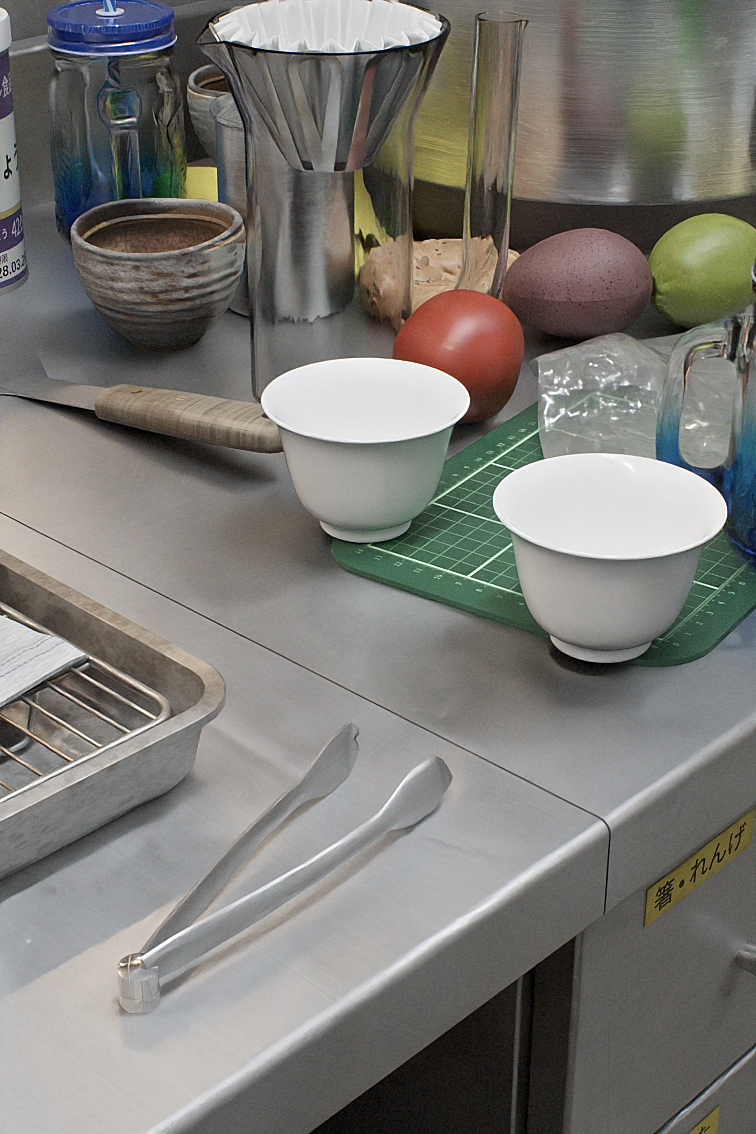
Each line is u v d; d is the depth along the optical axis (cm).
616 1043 75.3
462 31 107.7
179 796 67.8
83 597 73.0
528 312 103.2
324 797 67.8
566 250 101.9
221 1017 57.9
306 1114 58.6
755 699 73.5
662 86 106.5
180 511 87.1
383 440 78.8
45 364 102.0
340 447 79.4
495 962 63.9
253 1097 56.3
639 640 73.7
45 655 69.9
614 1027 74.7
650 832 68.8
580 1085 74.2
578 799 67.7
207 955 60.4
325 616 78.9
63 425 95.2
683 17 104.9
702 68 106.4
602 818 66.8
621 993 74.1
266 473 90.5
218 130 104.4
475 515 86.2
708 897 76.9
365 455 79.6
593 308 101.8
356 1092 60.3
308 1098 58.4
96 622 71.9
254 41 86.2
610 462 77.5
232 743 70.8
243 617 78.8
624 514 77.7
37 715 72.1
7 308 109.1
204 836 65.8
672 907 74.9
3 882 63.6
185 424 91.0
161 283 99.0
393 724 71.9
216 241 99.3
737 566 82.1
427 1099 80.0
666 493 76.6
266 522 86.2
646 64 105.9
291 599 80.1
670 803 69.2
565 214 110.1
